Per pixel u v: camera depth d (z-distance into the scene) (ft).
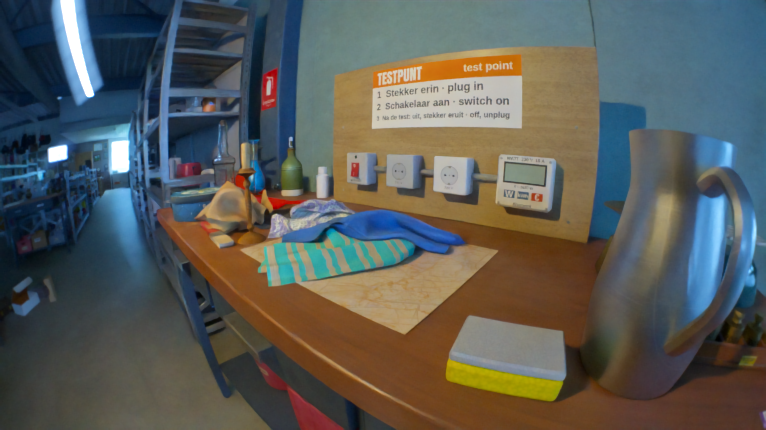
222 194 1.800
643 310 0.460
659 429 0.349
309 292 1.109
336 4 3.693
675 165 0.407
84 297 4.388
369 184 2.658
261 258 1.414
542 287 1.161
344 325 0.902
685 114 1.614
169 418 2.447
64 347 2.494
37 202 4.858
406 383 0.653
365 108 2.645
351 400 0.702
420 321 0.935
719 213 0.353
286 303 1.009
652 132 0.447
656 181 0.461
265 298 1.029
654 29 1.566
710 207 0.360
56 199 6.197
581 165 1.675
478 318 0.774
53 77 9.761
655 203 0.466
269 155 4.396
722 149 0.317
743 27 0.799
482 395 0.601
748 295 0.615
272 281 1.161
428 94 2.239
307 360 0.794
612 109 2.065
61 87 11.780
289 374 1.137
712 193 0.337
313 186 4.650
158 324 4.479
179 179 3.812
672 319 0.402
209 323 4.962
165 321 4.649
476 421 0.522
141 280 6.121
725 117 1.320
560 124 1.704
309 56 4.219
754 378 0.276
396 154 2.438
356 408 0.938
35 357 1.637
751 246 0.211
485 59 1.903
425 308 1.017
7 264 3.442
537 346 0.628
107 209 15.341
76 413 1.464
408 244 1.526
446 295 1.113
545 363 0.562
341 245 1.489
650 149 0.464
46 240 5.531
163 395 2.806
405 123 2.420
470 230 2.053
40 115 14.645
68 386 1.788
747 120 1.135
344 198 3.020
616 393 0.503
